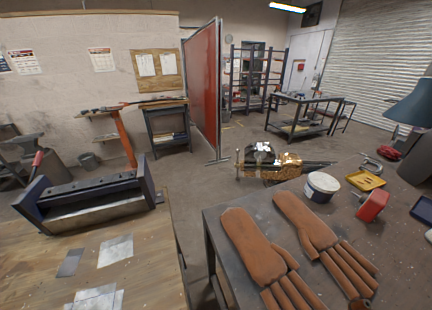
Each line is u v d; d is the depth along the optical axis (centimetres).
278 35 521.8
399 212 45.8
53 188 44.1
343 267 32.0
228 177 197.6
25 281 32.6
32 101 166.5
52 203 42.1
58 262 37.1
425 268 31.1
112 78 187.6
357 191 55.4
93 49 164.7
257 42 509.6
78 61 165.3
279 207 49.1
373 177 61.1
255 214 49.0
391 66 289.9
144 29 172.9
